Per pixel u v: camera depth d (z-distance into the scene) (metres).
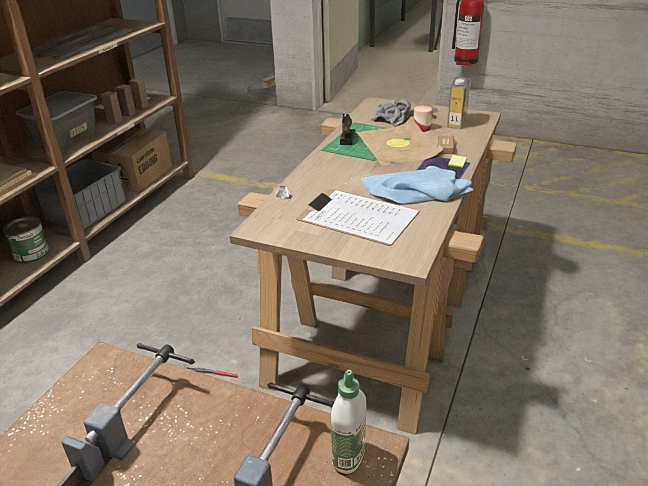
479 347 2.392
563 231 3.078
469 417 2.104
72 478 1.016
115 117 3.037
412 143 2.317
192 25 6.249
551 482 1.885
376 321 2.538
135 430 1.145
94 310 2.646
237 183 3.606
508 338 2.431
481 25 3.672
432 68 5.322
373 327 2.507
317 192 2.015
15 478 1.064
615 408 2.121
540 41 3.692
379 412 2.134
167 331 2.519
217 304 2.659
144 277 2.840
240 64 5.563
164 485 1.045
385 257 1.691
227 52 5.897
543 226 3.122
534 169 3.659
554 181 3.525
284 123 4.362
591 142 3.887
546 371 2.276
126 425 1.156
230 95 4.879
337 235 1.792
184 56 5.821
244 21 6.056
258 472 0.955
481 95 4.005
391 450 1.093
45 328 2.554
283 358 2.370
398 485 1.890
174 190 3.553
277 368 2.199
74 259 2.980
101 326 2.556
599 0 3.457
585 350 2.363
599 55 3.605
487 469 1.929
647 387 2.198
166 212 3.341
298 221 1.864
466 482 1.892
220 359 2.374
